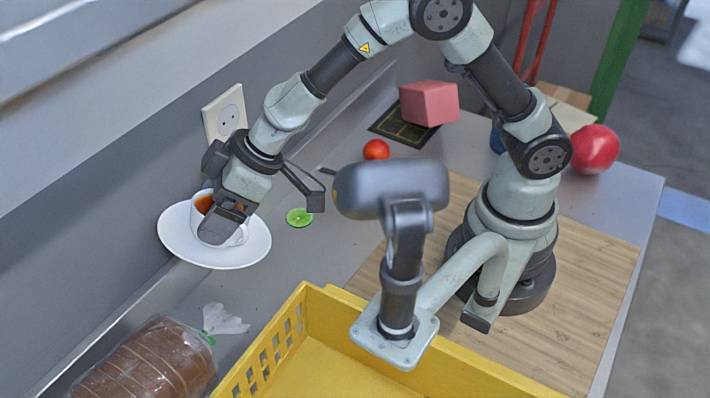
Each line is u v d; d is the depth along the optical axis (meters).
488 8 1.871
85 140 0.634
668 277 2.054
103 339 0.757
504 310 0.851
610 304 0.883
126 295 0.799
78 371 0.737
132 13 0.301
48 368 0.717
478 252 0.534
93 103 0.625
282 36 0.895
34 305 0.658
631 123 2.749
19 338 0.657
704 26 3.521
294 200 1.060
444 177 0.401
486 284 0.651
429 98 1.117
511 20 2.143
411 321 0.453
